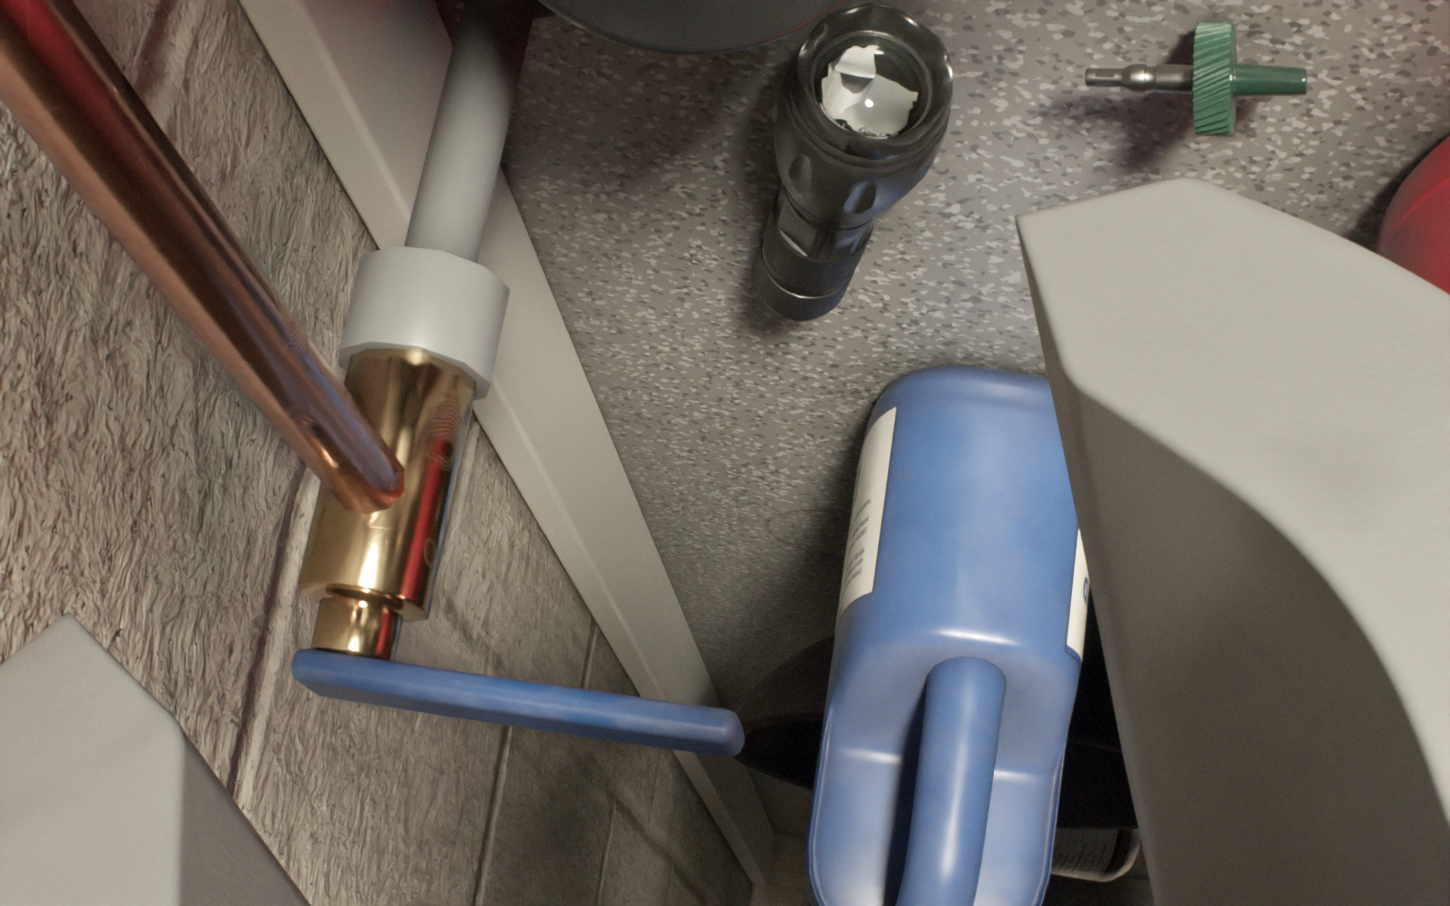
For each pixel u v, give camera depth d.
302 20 0.356
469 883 0.629
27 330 0.292
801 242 0.467
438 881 0.587
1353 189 0.446
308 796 0.455
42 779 0.099
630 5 0.290
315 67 0.373
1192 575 0.095
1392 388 0.087
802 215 0.450
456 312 0.374
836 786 0.596
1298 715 0.089
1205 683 0.101
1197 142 0.440
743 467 0.722
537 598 0.687
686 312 0.589
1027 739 0.587
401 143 0.422
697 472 0.737
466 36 0.404
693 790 1.193
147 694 0.102
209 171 0.356
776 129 0.416
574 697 0.348
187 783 0.094
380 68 0.401
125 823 0.091
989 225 0.500
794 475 0.722
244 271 0.271
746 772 1.358
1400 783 0.074
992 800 0.593
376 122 0.404
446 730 0.579
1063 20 0.401
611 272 0.569
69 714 0.105
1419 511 0.079
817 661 0.835
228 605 0.391
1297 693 0.088
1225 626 0.094
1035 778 0.596
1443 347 0.089
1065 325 0.104
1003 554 0.563
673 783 1.098
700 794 1.199
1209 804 0.110
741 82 0.450
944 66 0.399
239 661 0.401
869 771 0.596
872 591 0.575
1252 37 0.394
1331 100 0.411
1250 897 0.110
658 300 0.584
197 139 0.349
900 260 0.529
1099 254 0.111
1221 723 0.101
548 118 0.483
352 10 0.379
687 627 0.970
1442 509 0.078
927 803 0.544
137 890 0.086
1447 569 0.075
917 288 0.545
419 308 0.371
